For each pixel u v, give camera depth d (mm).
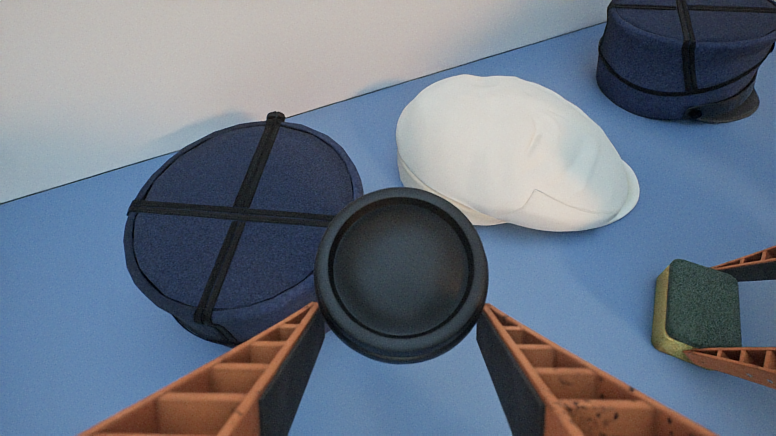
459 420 306
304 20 480
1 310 379
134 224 309
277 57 496
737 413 303
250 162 334
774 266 316
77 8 379
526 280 382
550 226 386
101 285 393
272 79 513
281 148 345
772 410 304
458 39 599
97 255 417
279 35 479
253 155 339
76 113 440
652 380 320
